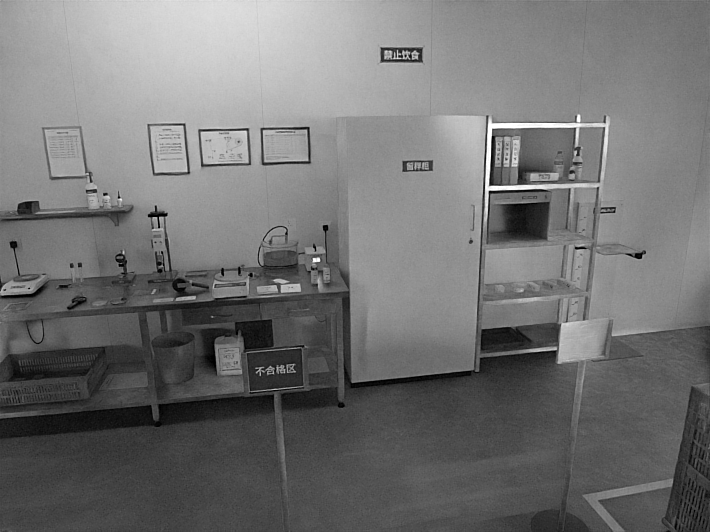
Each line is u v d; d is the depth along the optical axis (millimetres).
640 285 4322
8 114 3132
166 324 3565
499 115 3710
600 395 3429
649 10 3707
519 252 4028
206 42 3236
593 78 3766
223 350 3351
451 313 3530
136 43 3163
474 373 3768
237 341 3365
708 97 3980
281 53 3335
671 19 3756
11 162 3206
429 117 3151
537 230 3707
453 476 2678
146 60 3199
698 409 1964
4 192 3244
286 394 3518
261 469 2755
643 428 3047
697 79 3922
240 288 2990
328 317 3762
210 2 3180
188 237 3535
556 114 3787
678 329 4463
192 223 3516
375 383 3610
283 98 3411
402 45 3455
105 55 3149
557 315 4193
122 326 3611
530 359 3969
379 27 3403
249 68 3324
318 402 3413
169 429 3123
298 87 3410
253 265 3670
